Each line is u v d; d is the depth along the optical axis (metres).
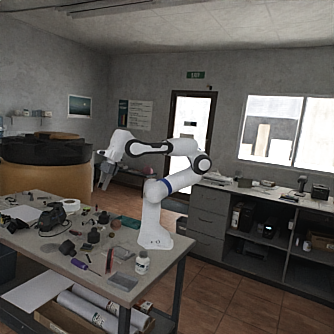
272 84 4.106
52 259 1.345
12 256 2.002
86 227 1.746
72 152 2.769
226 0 2.609
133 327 1.580
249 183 2.816
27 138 2.592
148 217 1.537
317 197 2.646
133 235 1.689
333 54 3.692
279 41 3.684
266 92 4.169
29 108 4.232
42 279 2.076
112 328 1.578
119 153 1.417
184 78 4.796
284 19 2.938
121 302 1.114
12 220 1.736
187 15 3.075
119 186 5.738
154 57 5.042
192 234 2.946
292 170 4.081
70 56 4.731
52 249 1.440
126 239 1.628
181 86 4.842
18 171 2.604
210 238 2.845
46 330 1.614
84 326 1.659
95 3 2.703
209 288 2.525
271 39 3.636
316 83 3.824
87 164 3.005
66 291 1.831
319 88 3.814
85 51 5.001
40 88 4.337
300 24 3.042
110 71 5.587
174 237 1.716
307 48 3.816
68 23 3.764
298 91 3.947
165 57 4.931
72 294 1.808
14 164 2.616
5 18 3.716
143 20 3.370
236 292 2.504
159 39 4.123
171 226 3.864
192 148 1.468
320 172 3.959
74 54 4.798
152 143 1.373
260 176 4.353
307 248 2.556
